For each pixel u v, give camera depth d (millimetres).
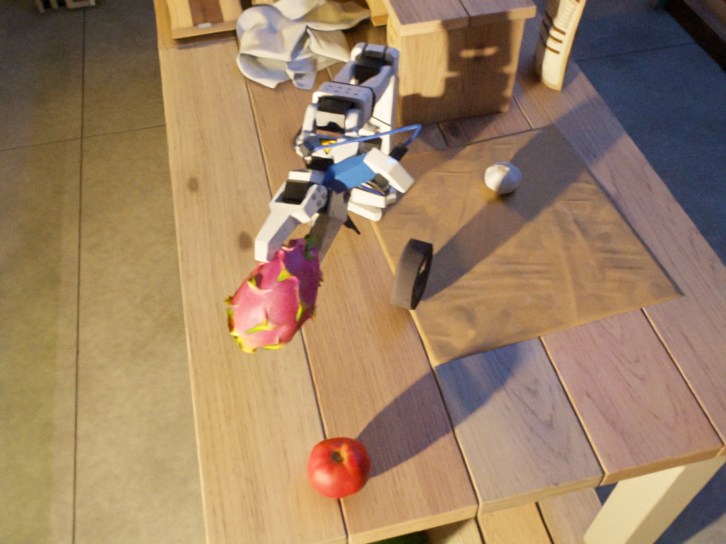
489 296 919
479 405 820
